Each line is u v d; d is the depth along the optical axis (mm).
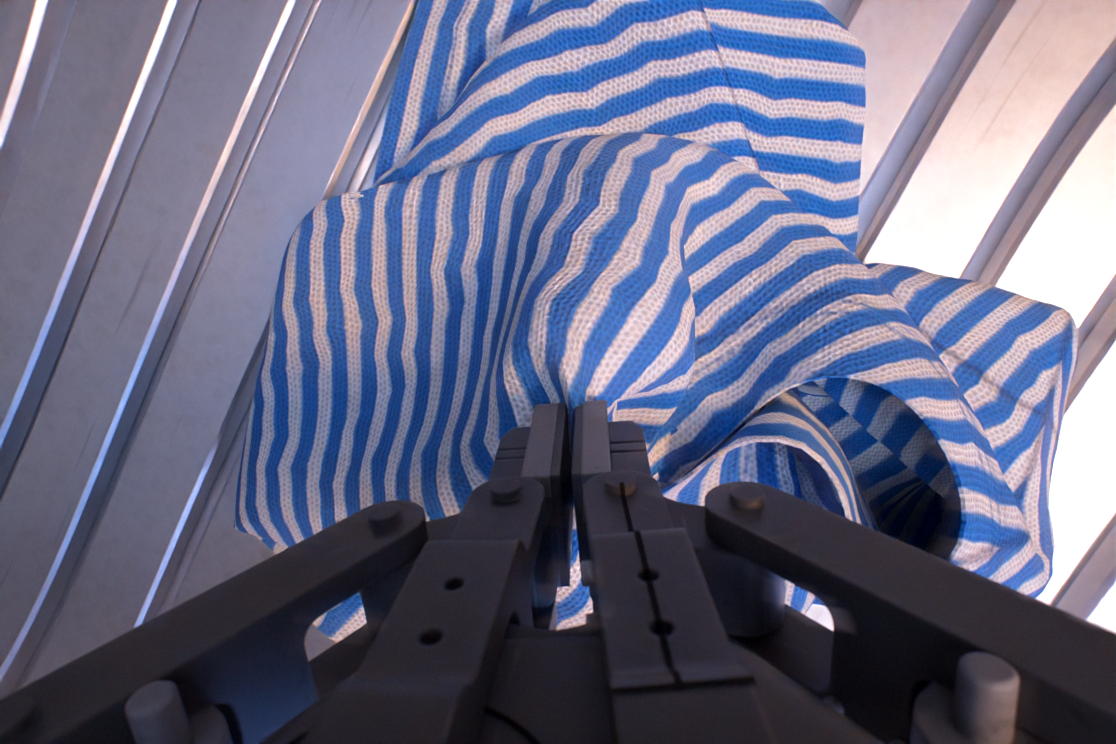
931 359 168
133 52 239
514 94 204
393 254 204
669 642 69
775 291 183
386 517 104
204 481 256
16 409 261
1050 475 194
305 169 236
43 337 256
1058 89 207
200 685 81
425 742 57
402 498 187
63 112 244
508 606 82
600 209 170
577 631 82
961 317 194
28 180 248
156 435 253
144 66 239
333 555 98
